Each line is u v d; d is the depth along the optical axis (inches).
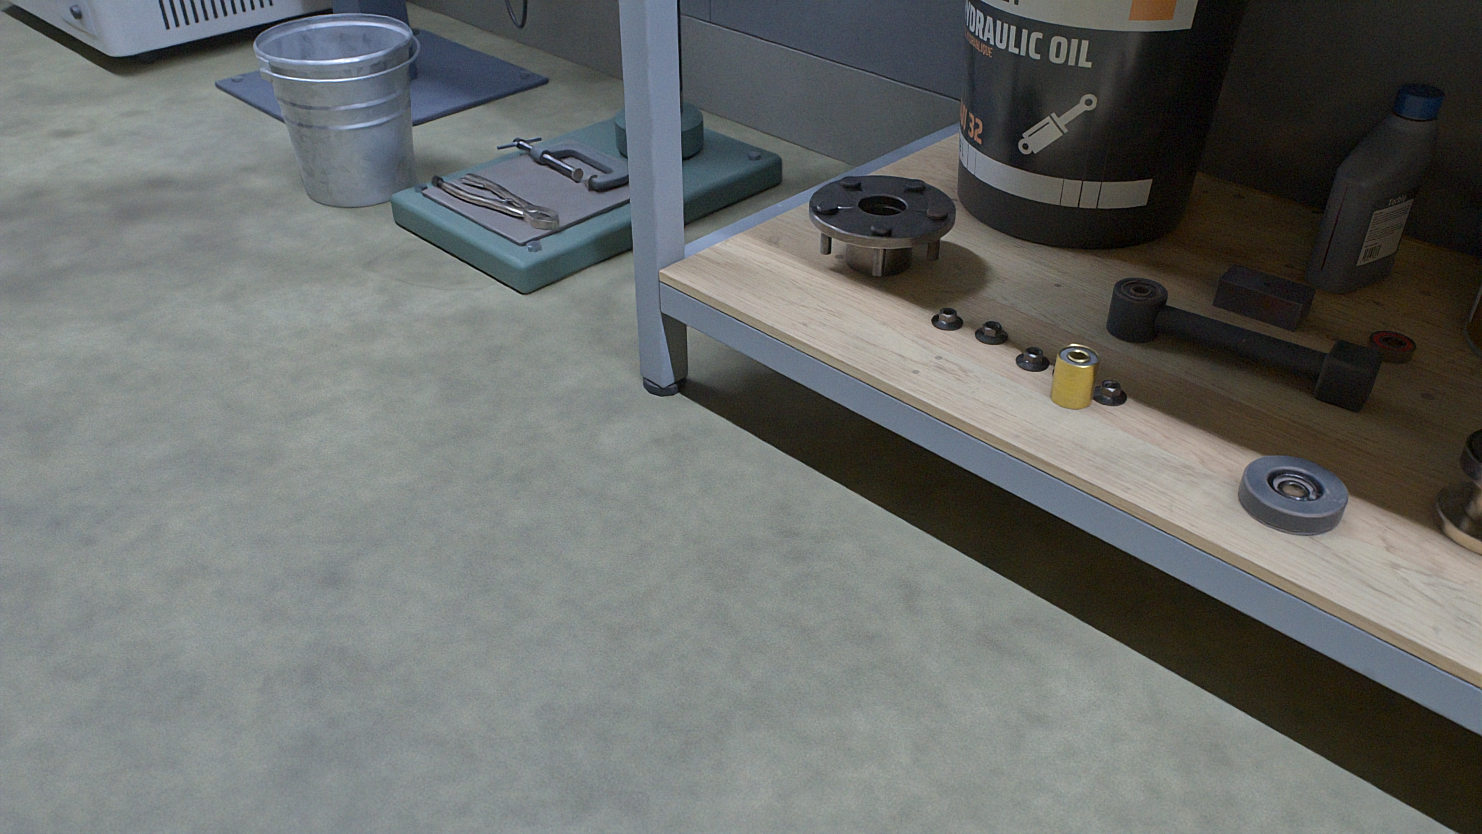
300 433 50.65
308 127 65.25
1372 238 46.62
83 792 35.89
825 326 45.61
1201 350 44.33
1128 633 41.40
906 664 40.19
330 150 65.94
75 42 91.28
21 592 42.80
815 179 71.66
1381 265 48.02
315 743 37.41
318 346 56.24
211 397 52.79
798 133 75.29
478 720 38.17
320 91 63.68
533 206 62.52
